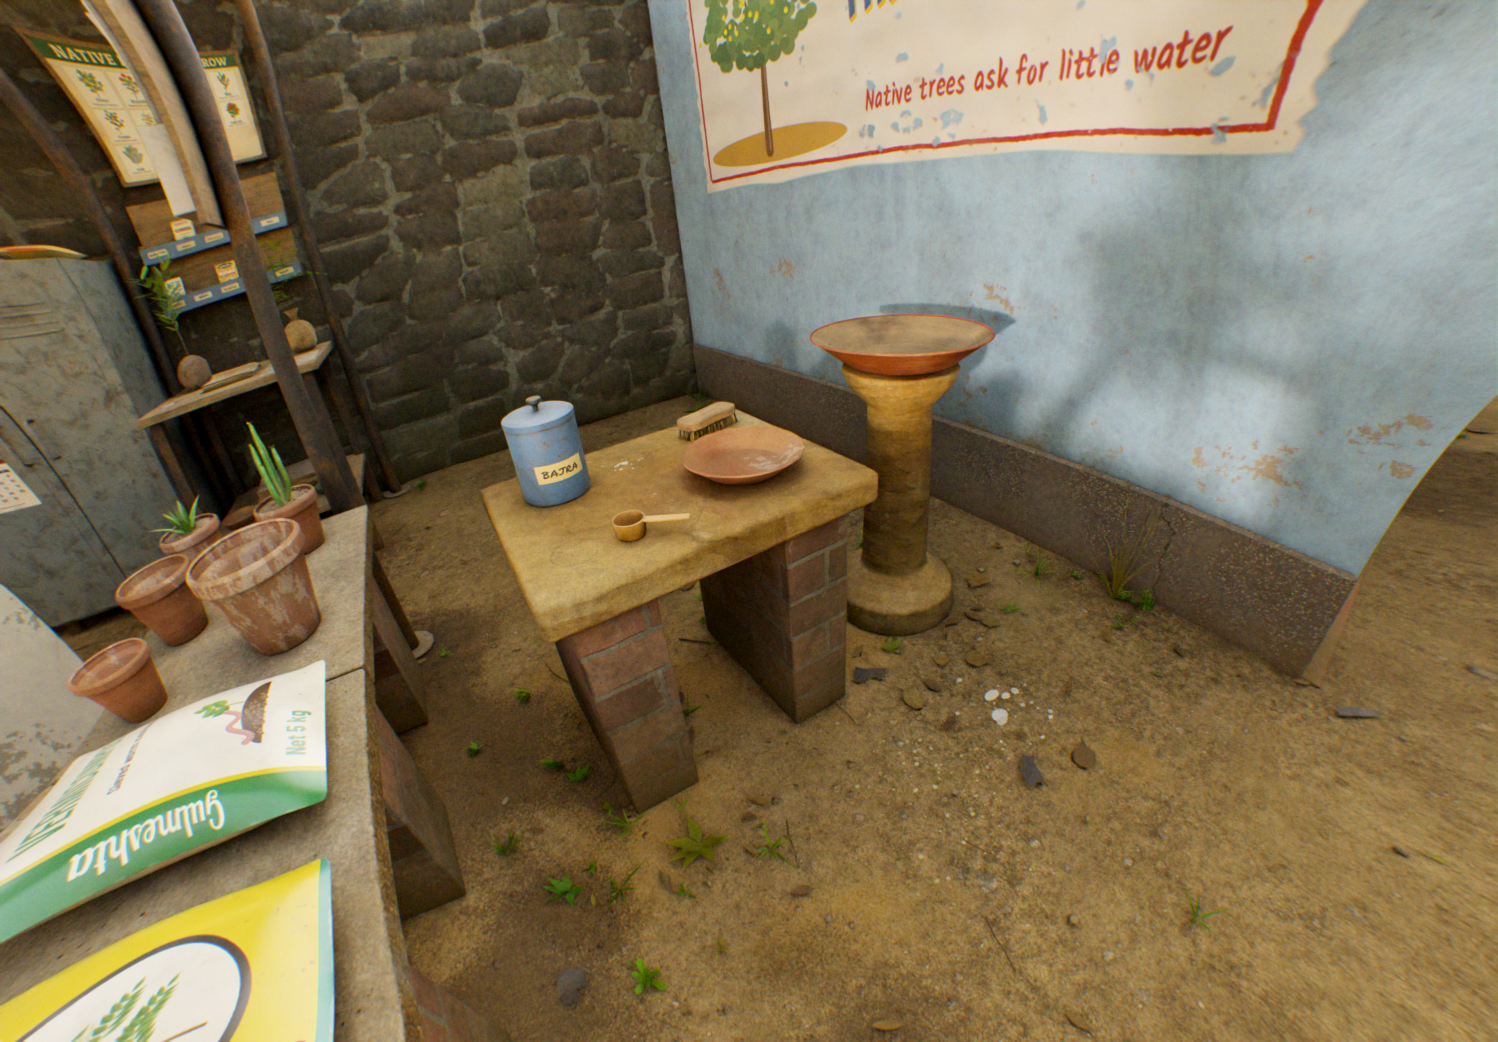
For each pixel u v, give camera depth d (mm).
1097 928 696
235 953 323
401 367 2449
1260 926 626
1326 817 730
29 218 1513
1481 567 1173
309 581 832
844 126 1687
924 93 1390
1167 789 875
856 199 1776
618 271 2808
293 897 383
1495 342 648
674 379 3207
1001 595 1457
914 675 1256
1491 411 1983
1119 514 1338
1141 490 1266
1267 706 961
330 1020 308
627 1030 679
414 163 2147
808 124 1817
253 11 1547
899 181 1598
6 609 908
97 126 1494
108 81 1473
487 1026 609
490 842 984
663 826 998
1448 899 635
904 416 1191
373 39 1850
